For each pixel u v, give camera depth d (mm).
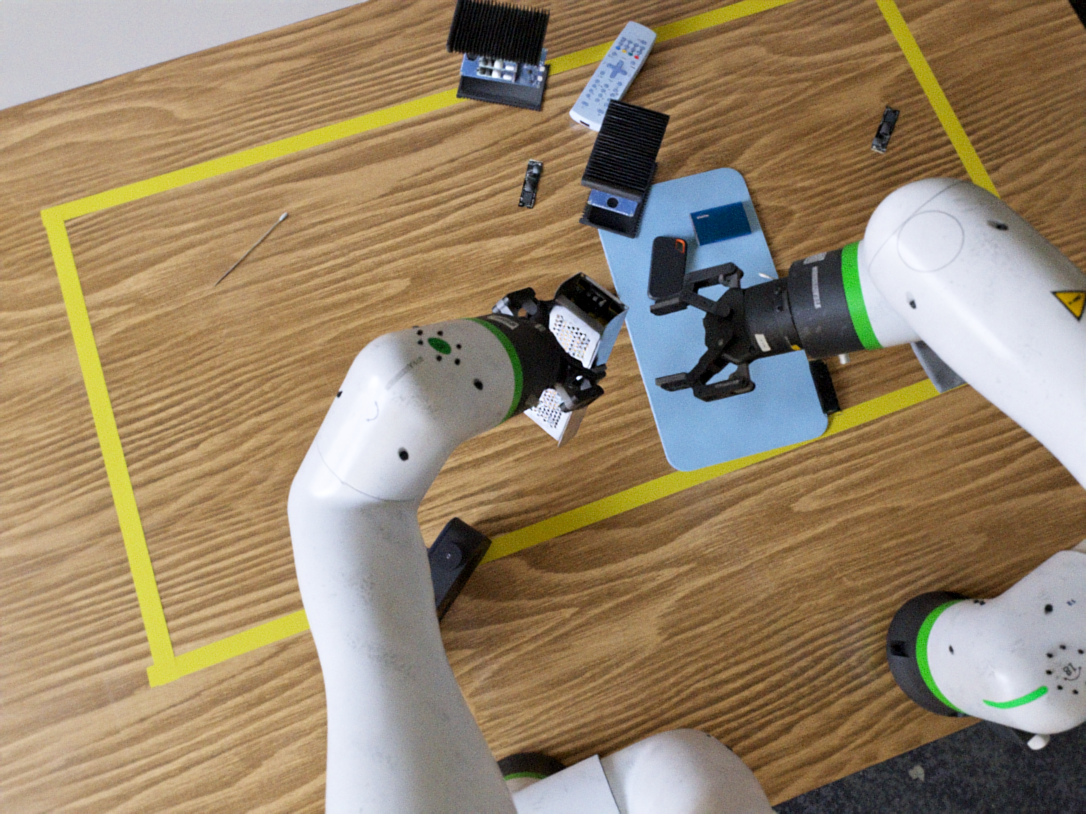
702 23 1260
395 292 1151
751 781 678
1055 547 1070
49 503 1077
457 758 494
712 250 1166
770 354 798
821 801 1761
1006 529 1075
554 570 1059
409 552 622
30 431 1100
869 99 1229
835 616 1047
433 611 608
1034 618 823
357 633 563
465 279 1156
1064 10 1268
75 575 1055
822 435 1104
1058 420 532
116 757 1003
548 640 1038
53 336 1133
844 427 1107
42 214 1177
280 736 1009
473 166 1199
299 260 1162
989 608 870
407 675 537
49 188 1187
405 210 1182
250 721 1013
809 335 746
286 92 1227
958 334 559
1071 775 1777
